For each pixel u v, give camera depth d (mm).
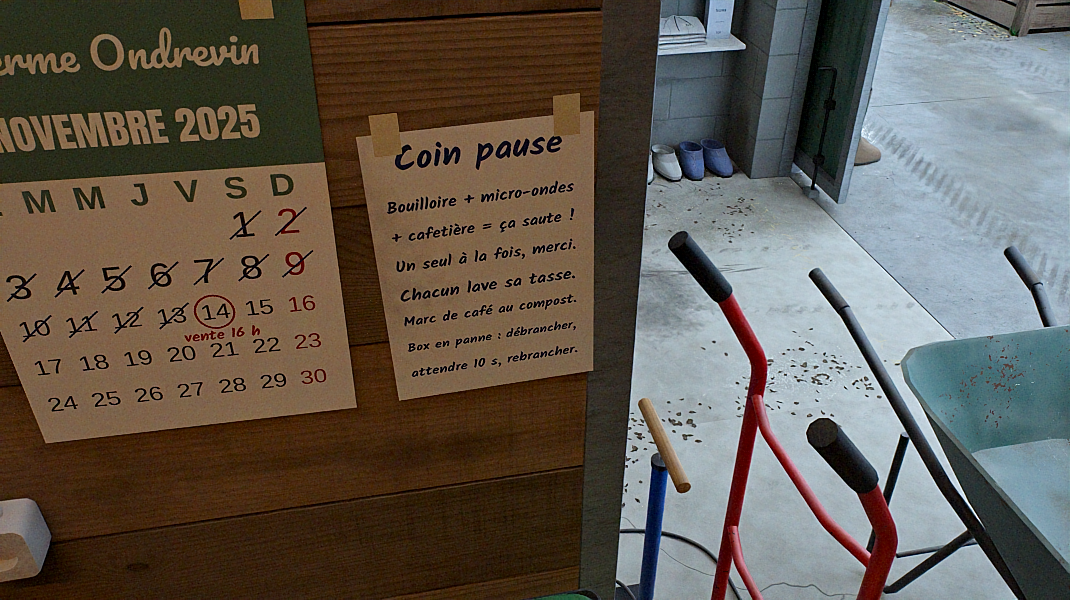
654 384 2844
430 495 989
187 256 761
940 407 1907
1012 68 5450
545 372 918
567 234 828
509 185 787
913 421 1982
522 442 973
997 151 4392
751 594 1395
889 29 6149
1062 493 1883
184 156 711
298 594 1037
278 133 716
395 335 853
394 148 745
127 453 872
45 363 792
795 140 4048
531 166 780
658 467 1732
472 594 1102
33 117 671
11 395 809
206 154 714
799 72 3857
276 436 898
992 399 1945
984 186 4060
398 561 1040
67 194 710
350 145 737
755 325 3123
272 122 710
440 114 738
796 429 2662
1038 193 3999
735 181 4107
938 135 4564
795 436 2636
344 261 798
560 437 980
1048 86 5179
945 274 3411
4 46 639
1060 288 3326
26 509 864
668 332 3088
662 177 4144
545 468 1003
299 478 936
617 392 955
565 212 814
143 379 822
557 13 712
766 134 4006
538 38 718
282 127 714
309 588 1035
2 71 648
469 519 1024
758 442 2614
